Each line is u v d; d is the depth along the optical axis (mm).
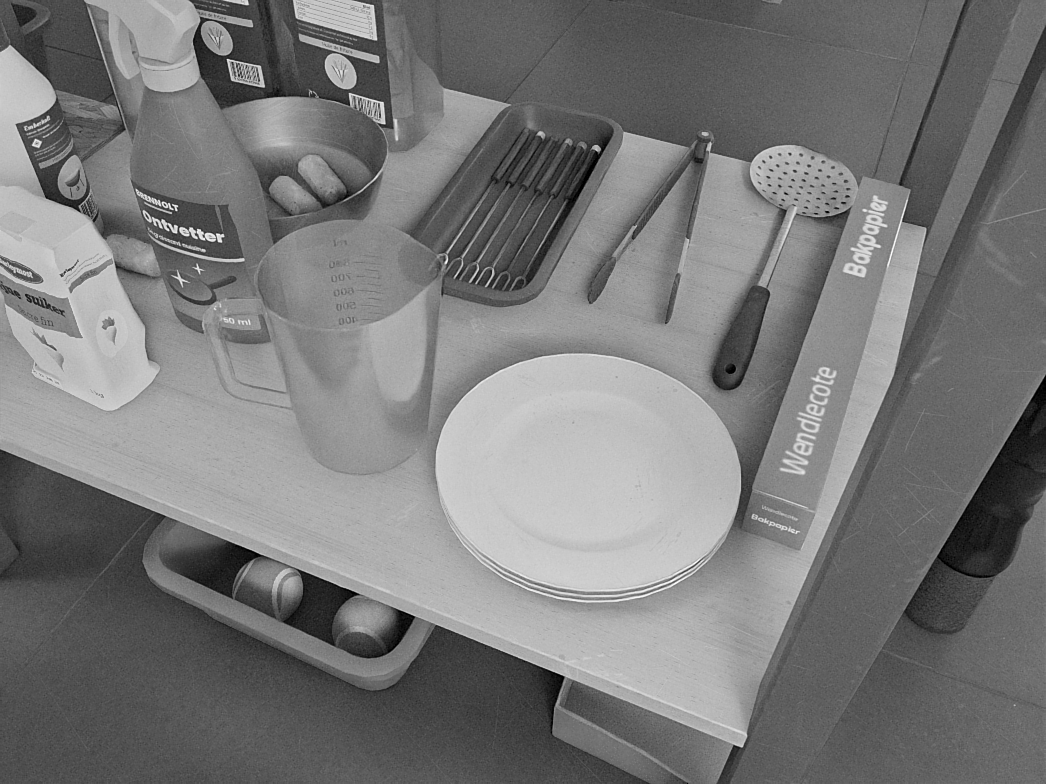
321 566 635
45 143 772
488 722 874
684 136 1549
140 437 707
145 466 689
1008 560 867
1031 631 948
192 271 727
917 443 357
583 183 930
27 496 1037
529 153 950
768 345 786
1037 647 936
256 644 923
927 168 860
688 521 631
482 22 1805
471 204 902
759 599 623
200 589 849
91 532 1007
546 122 981
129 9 595
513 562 602
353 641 864
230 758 847
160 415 722
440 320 800
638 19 1825
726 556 646
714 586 629
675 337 791
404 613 945
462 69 1683
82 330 667
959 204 1436
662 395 708
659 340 788
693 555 608
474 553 622
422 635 823
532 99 1619
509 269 832
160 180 670
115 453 696
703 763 849
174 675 900
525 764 849
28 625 932
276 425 717
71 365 702
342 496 674
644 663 591
